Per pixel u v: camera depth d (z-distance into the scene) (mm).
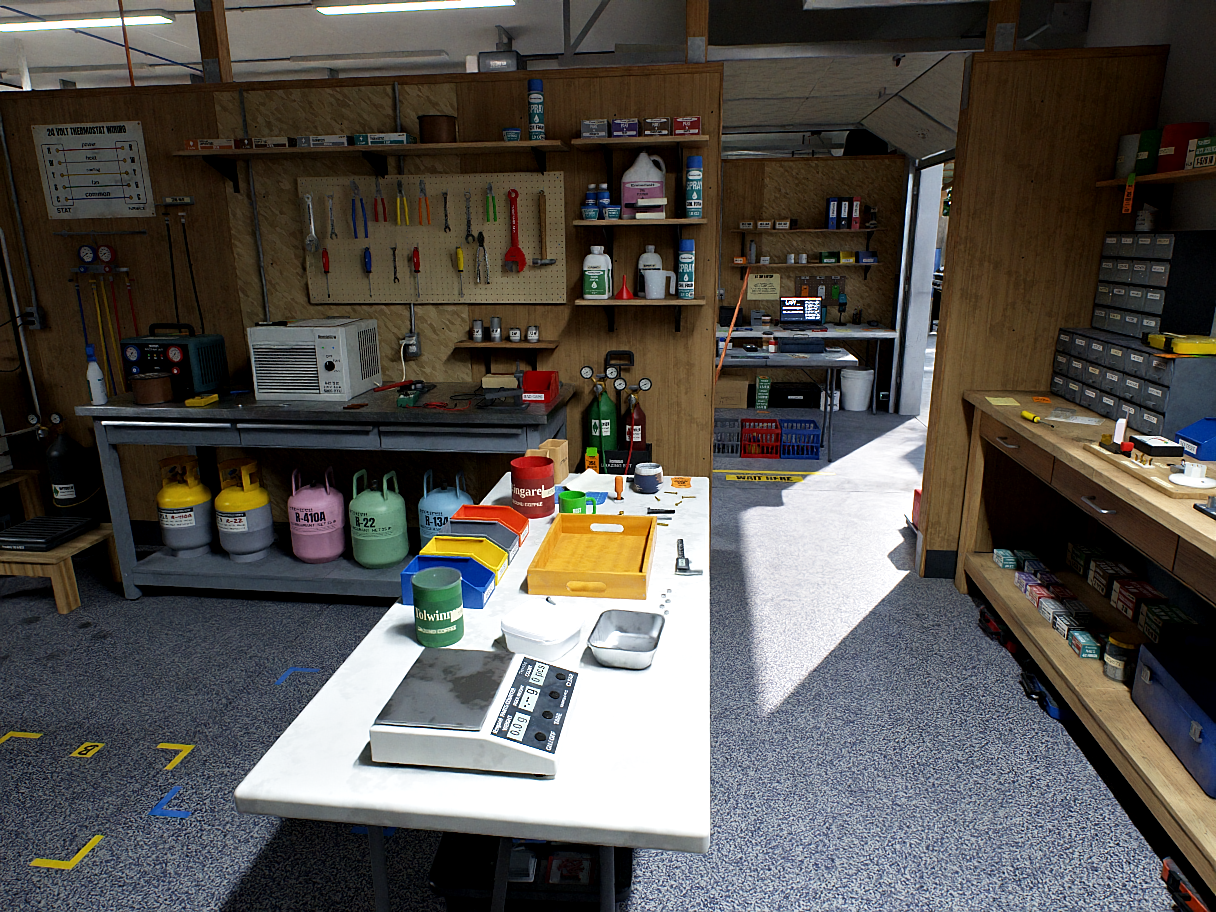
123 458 4114
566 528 2236
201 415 3233
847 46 3860
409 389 3532
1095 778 2336
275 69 6457
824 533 4278
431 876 1593
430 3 4551
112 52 5815
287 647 3157
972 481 3411
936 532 3654
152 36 5375
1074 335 3140
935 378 3550
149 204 3734
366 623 3336
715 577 3744
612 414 3556
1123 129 3131
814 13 5016
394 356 3774
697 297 3388
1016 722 2608
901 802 2247
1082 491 2426
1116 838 2104
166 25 5110
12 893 1970
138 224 3769
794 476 5292
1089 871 1997
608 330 3595
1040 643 2706
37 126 3706
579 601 1838
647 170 3282
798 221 7384
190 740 2567
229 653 3106
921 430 6490
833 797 2271
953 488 3591
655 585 1918
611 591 1844
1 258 3858
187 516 3565
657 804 1178
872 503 4745
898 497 4848
